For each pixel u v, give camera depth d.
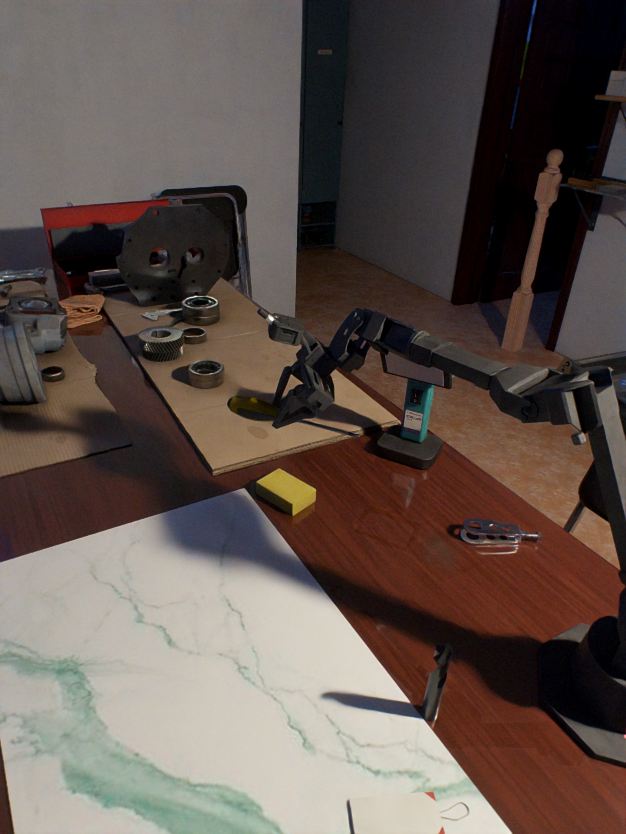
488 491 1.161
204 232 1.864
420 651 0.842
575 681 0.782
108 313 1.833
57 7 2.545
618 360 3.043
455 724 0.751
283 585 0.933
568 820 0.660
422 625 0.881
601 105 3.904
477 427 2.823
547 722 0.758
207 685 0.781
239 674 0.797
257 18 2.951
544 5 3.366
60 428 1.288
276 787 0.676
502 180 4.182
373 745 0.721
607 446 0.671
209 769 0.690
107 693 0.766
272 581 0.939
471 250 4.030
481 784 0.690
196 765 0.694
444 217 4.132
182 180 3.136
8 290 1.956
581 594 0.944
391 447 1.229
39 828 0.632
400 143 4.338
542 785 0.691
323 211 5.324
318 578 0.952
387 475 1.194
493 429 2.813
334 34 4.434
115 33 2.690
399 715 0.756
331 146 4.839
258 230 3.481
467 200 3.915
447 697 0.783
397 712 0.759
